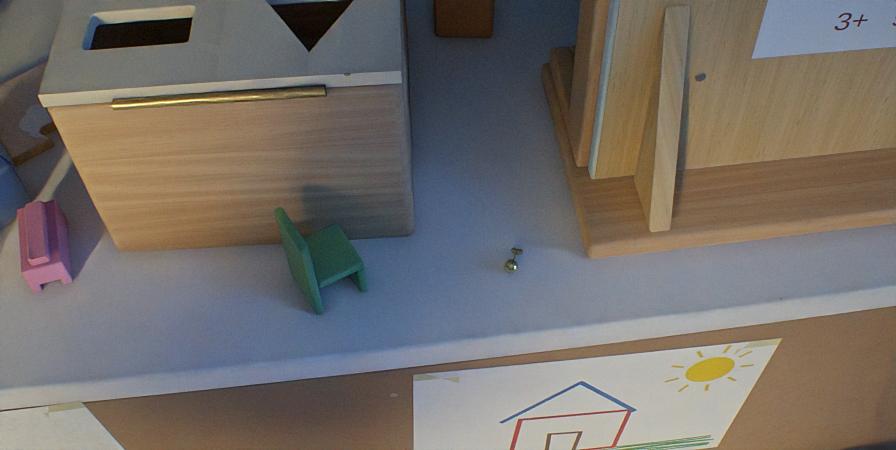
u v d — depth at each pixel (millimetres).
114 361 504
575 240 542
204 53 454
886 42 484
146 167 487
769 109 516
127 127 463
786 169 551
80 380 497
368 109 462
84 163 482
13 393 497
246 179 499
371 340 508
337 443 587
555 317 513
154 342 510
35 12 676
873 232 539
